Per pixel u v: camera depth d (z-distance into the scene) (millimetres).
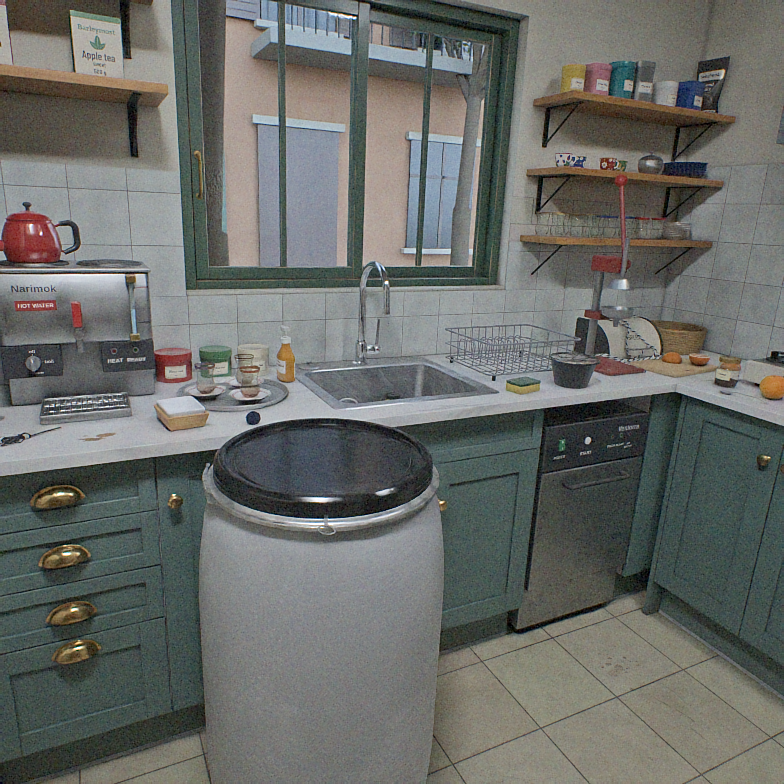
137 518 1406
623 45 2329
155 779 1563
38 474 1287
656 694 1916
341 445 1260
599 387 1952
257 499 1018
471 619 1978
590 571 2170
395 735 1150
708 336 2596
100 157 1680
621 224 2135
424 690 1197
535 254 2402
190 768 1598
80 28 1478
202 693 1609
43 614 1379
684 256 2666
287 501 1000
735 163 2433
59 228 1675
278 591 1016
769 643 1874
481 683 1932
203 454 1434
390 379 2131
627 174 2236
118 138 1686
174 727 1675
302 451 1220
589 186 2439
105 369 1545
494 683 1934
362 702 1083
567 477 1988
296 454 1204
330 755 1098
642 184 2515
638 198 2568
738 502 1933
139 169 1721
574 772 1632
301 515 1002
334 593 1015
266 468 1133
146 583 1458
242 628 1056
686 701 1893
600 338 2352
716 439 1983
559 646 2115
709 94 2413
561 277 2490
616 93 2214
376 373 2102
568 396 1844
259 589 1026
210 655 1148
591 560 2156
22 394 1546
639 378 2088
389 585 1051
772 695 1932
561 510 2018
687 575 2129
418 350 2285
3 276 1392
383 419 1578
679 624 2245
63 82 1403
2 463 1215
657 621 2270
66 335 1482
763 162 2333
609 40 2295
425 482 1120
